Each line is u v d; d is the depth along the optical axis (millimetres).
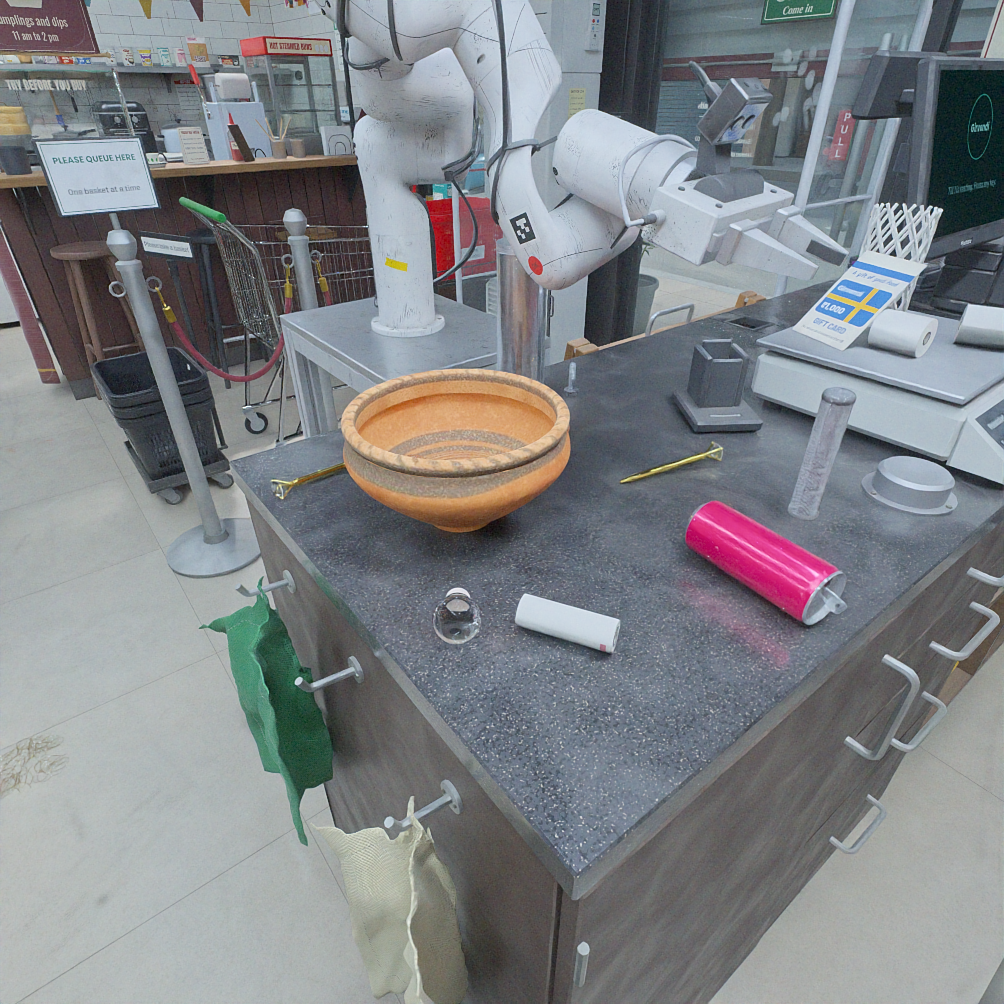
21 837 1302
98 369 2298
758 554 534
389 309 1039
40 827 1319
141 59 4298
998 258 1166
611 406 897
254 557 2050
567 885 375
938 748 1459
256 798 1367
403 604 554
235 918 1170
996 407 727
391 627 530
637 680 480
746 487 712
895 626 601
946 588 689
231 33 4653
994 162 1038
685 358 1055
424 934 581
